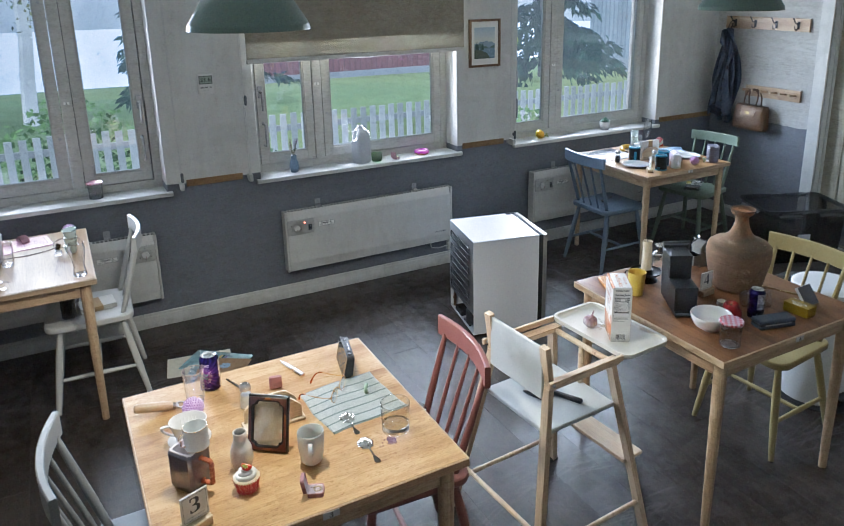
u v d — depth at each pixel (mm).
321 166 4697
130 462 3083
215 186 4294
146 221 4147
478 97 5051
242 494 1814
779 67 5590
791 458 3057
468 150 5115
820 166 5455
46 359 3948
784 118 5615
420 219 4939
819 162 5445
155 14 3914
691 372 3562
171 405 2180
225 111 4219
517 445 3165
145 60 4084
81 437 3259
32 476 3002
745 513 2746
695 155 5241
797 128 5529
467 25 4873
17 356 3968
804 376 3401
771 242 3354
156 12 3914
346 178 4701
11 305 3075
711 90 6189
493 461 2836
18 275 3225
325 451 1982
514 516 2468
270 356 3951
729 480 2928
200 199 4269
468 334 2406
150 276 4135
